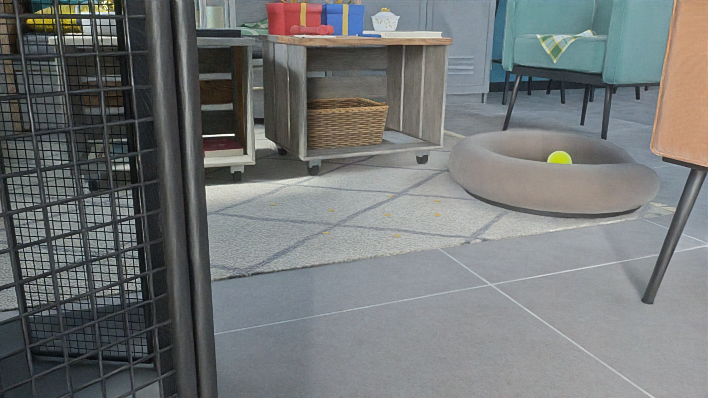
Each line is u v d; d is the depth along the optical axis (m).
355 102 2.133
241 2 3.181
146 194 0.671
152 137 0.460
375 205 1.574
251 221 1.438
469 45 3.395
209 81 2.006
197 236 0.242
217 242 1.301
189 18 0.219
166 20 0.212
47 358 0.859
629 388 0.815
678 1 0.918
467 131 2.667
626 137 2.583
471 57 3.417
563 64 2.261
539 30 2.559
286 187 1.728
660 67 2.155
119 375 0.822
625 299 1.076
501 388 0.811
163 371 0.700
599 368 0.861
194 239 0.243
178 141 0.226
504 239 1.362
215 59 1.992
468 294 1.087
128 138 0.740
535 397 0.792
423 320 0.991
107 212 1.487
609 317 1.010
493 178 1.512
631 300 1.072
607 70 2.092
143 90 0.516
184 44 0.220
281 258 1.220
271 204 1.561
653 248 1.321
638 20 2.044
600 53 2.117
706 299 1.080
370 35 1.850
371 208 1.549
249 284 1.114
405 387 0.810
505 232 1.388
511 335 0.948
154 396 0.778
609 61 2.080
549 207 1.464
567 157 1.674
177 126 0.224
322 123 1.865
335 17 1.966
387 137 2.095
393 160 2.075
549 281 1.146
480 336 0.943
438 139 1.988
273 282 1.124
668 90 0.947
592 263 1.234
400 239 1.335
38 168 0.191
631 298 1.080
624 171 1.450
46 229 0.198
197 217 0.240
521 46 2.450
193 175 0.235
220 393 0.791
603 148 1.781
